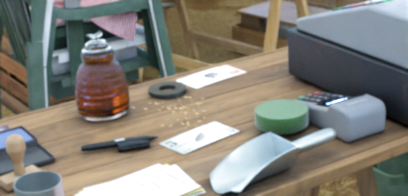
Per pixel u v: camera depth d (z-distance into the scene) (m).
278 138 1.180
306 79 1.498
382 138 1.260
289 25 3.907
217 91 1.502
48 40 2.530
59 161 1.253
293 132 1.272
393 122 1.316
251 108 1.413
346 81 1.394
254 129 1.327
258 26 4.087
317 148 1.242
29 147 1.296
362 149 1.227
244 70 1.603
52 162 1.248
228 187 1.136
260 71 1.592
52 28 2.534
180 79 1.574
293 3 4.212
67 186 1.171
